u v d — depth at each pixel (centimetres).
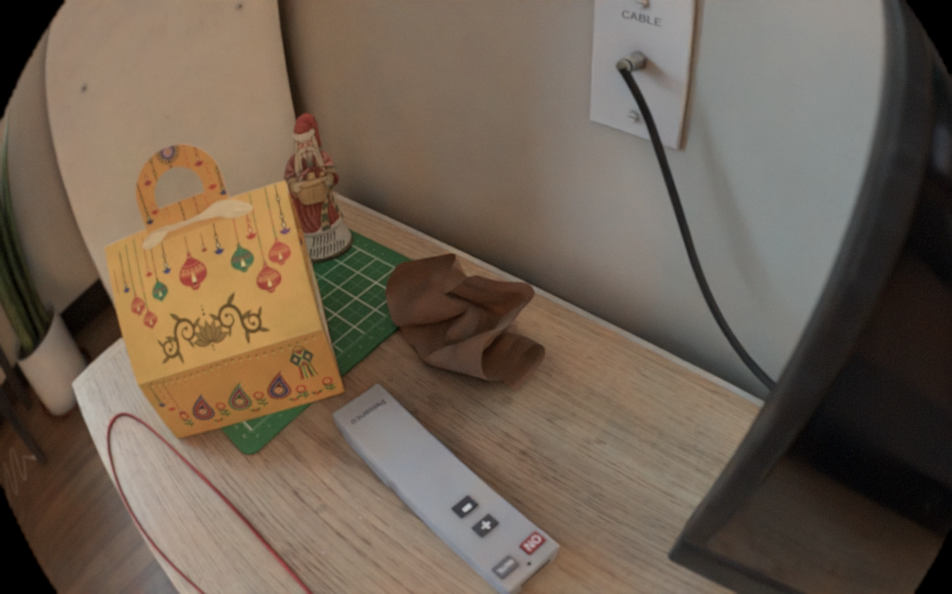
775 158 28.4
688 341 42.1
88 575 61.5
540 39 34.6
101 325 116.5
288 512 31.7
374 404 36.0
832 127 24.2
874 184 8.7
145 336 30.5
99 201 40.0
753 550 18.8
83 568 62.3
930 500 10.3
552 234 45.6
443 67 42.0
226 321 32.3
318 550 29.7
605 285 44.9
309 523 31.2
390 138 52.0
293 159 44.0
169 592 65.7
